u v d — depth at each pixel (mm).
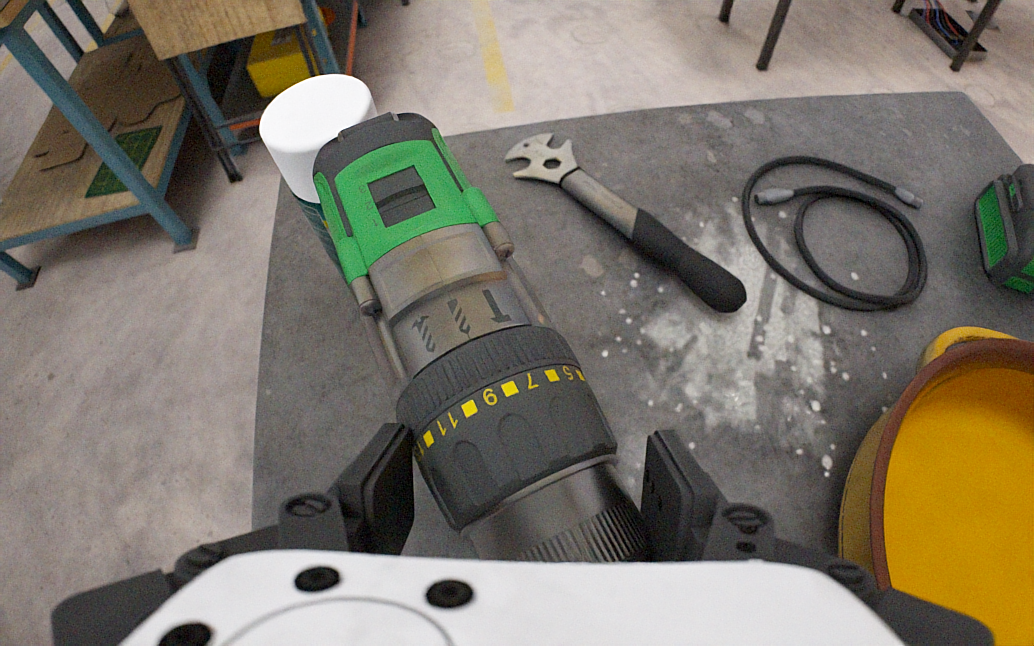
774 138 488
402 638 53
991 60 1797
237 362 1243
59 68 2088
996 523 290
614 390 368
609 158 479
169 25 1123
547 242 434
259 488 342
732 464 337
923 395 274
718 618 58
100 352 1274
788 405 355
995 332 292
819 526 313
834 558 90
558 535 120
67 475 1101
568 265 422
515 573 70
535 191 462
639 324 393
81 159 1377
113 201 1267
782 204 445
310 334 401
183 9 1102
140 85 1532
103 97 1523
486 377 134
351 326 403
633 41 1824
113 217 1285
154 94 1494
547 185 465
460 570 70
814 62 1754
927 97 523
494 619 58
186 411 1181
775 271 411
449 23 1937
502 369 135
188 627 51
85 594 73
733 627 56
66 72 2058
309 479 344
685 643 53
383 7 2039
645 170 470
